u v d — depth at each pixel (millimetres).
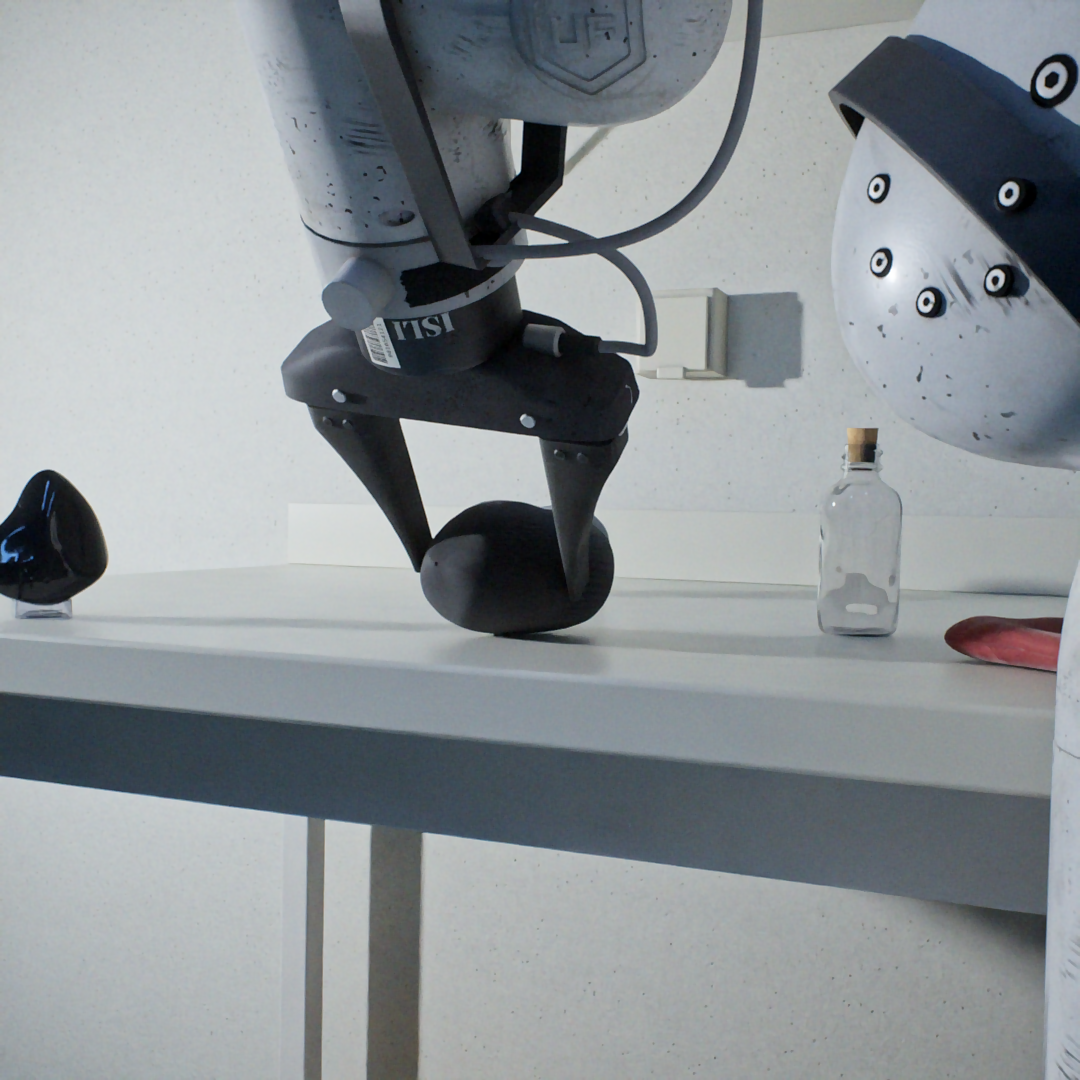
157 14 1253
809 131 1010
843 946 1013
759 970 1040
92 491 1297
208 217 1235
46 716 578
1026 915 959
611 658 479
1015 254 195
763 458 1029
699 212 1046
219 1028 1250
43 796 1331
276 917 1222
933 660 494
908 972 994
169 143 1251
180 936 1266
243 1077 1240
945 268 215
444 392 446
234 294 1225
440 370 427
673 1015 1069
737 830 455
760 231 1026
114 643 506
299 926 1116
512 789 489
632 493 1073
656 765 466
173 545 1259
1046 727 372
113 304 1282
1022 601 855
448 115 362
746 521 1001
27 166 1321
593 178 1081
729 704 409
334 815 520
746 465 1035
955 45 216
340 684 465
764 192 1024
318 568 1099
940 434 233
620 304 1074
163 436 1261
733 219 1035
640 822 469
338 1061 1198
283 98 361
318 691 469
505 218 384
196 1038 1261
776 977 1034
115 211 1278
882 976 1002
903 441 987
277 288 1206
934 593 923
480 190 386
